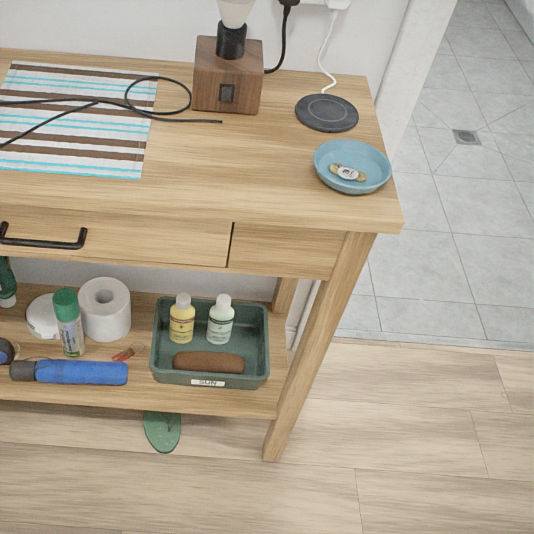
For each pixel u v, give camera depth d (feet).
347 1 2.679
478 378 5.024
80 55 3.083
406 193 6.572
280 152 2.631
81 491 4.219
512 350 5.234
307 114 2.789
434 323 5.388
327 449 4.528
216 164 2.551
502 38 9.127
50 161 2.496
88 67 3.002
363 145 2.573
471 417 4.775
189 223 2.545
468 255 5.985
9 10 2.958
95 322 4.048
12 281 4.146
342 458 4.487
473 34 9.163
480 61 8.617
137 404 3.935
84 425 4.551
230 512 4.177
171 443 4.442
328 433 4.616
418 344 5.224
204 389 4.037
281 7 2.868
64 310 3.691
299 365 3.364
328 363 5.043
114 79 2.941
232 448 4.493
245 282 4.513
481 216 6.386
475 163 7.000
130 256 2.735
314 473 4.398
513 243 6.136
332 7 2.704
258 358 4.182
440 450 4.572
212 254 2.692
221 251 2.672
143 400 3.957
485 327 5.389
